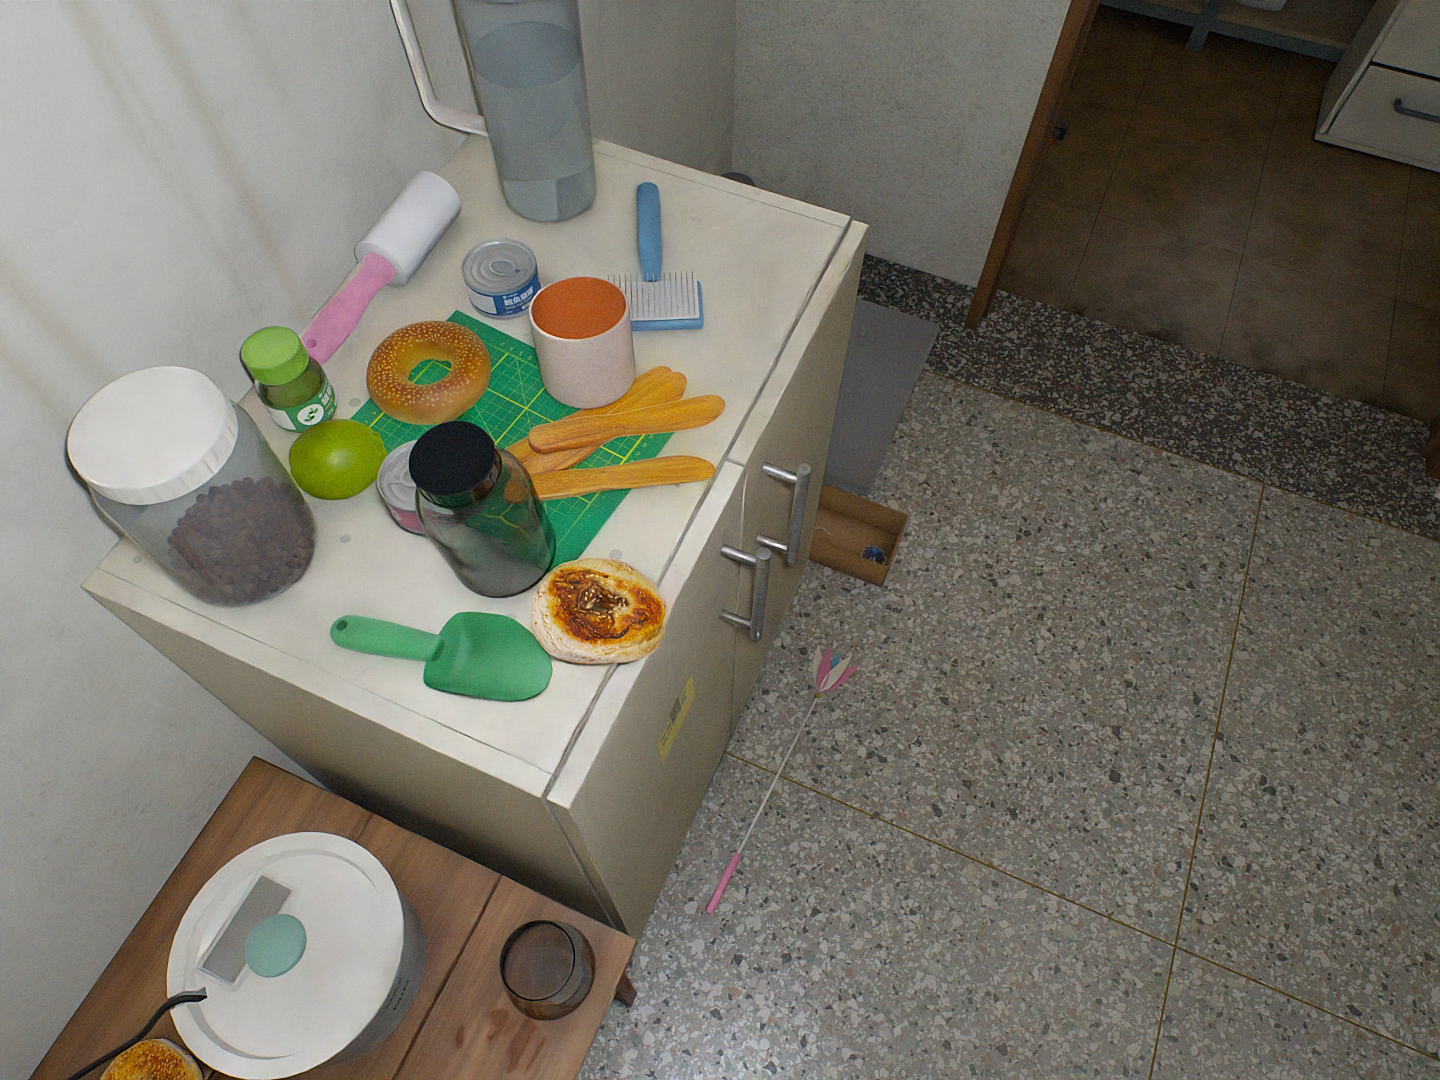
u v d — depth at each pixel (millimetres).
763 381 845
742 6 1558
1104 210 2073
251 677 754
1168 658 1562
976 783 1459
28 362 640
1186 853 1410
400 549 759
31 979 853
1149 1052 1282
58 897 848
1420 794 1455
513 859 1014
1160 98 2261
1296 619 1598
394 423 815
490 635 702
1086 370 1856
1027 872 1395
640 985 1319
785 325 876
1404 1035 1294
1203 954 1343
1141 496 1715
